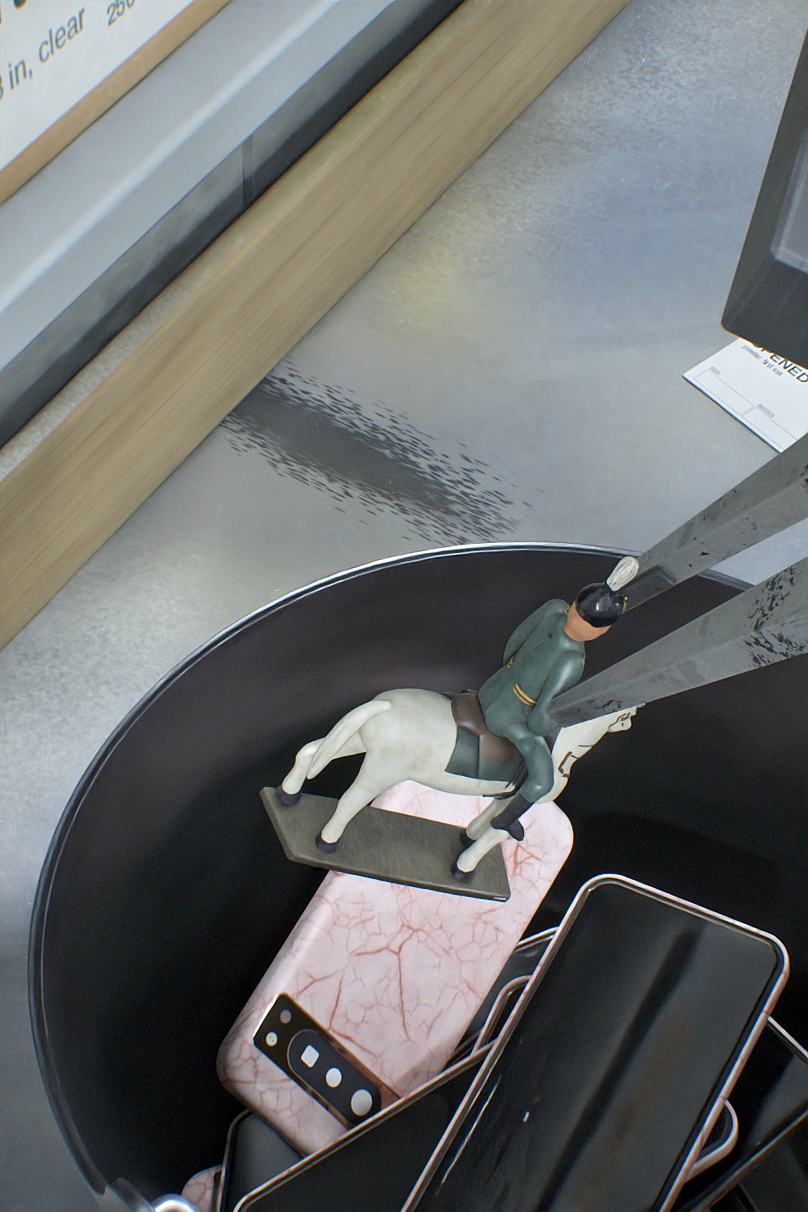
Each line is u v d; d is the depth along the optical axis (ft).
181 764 3.178
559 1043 3.146
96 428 4.007
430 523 4.248
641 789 3.465
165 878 3.221
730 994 3.147
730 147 4.808
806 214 1.769
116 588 4.157
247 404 4.397
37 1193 3.521
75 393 3.956
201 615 4.127
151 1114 3.284
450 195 4.716
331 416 4.383
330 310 4.536
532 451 4.345
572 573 3.264
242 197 4.338
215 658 3.138
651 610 3.286
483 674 3.356
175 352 4.114
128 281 4.143
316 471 4.309
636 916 3.220
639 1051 3.126
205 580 4.170
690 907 3.216
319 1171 3.146
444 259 4.616
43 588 4.086
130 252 4.109
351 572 3.206
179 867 3.243
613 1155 3.061
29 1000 2.851
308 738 3.316
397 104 4.389
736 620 2.201
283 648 3.213
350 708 3.324
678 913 3.214
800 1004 3.507
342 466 4.316
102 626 4.111
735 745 3.360
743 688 3.305
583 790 3.487
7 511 3.889
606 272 4.603
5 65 2.087
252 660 3.190
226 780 3.253
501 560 3.245
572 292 4.571
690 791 3.439
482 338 4.500
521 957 3.597
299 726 3.295
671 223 4.682
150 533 4.227
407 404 4.405
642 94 4.893
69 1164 3.549
